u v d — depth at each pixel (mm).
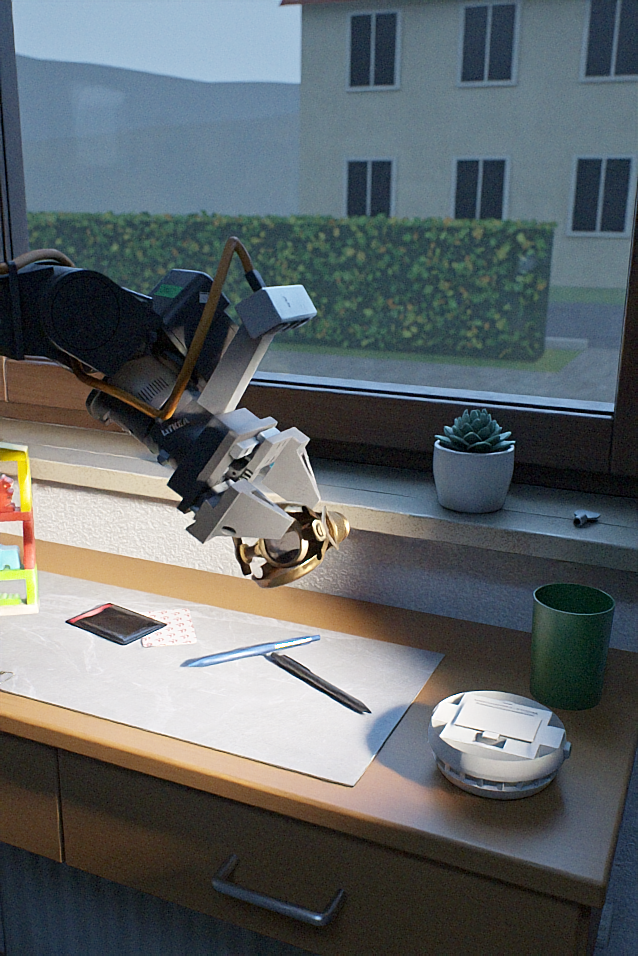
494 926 669
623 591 934
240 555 672
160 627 967
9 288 589
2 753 841
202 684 858
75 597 1046
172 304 659
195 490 632
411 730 791
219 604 1040
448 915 683
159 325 645
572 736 786
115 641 935
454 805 691
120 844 807
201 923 1120
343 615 1016
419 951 702
